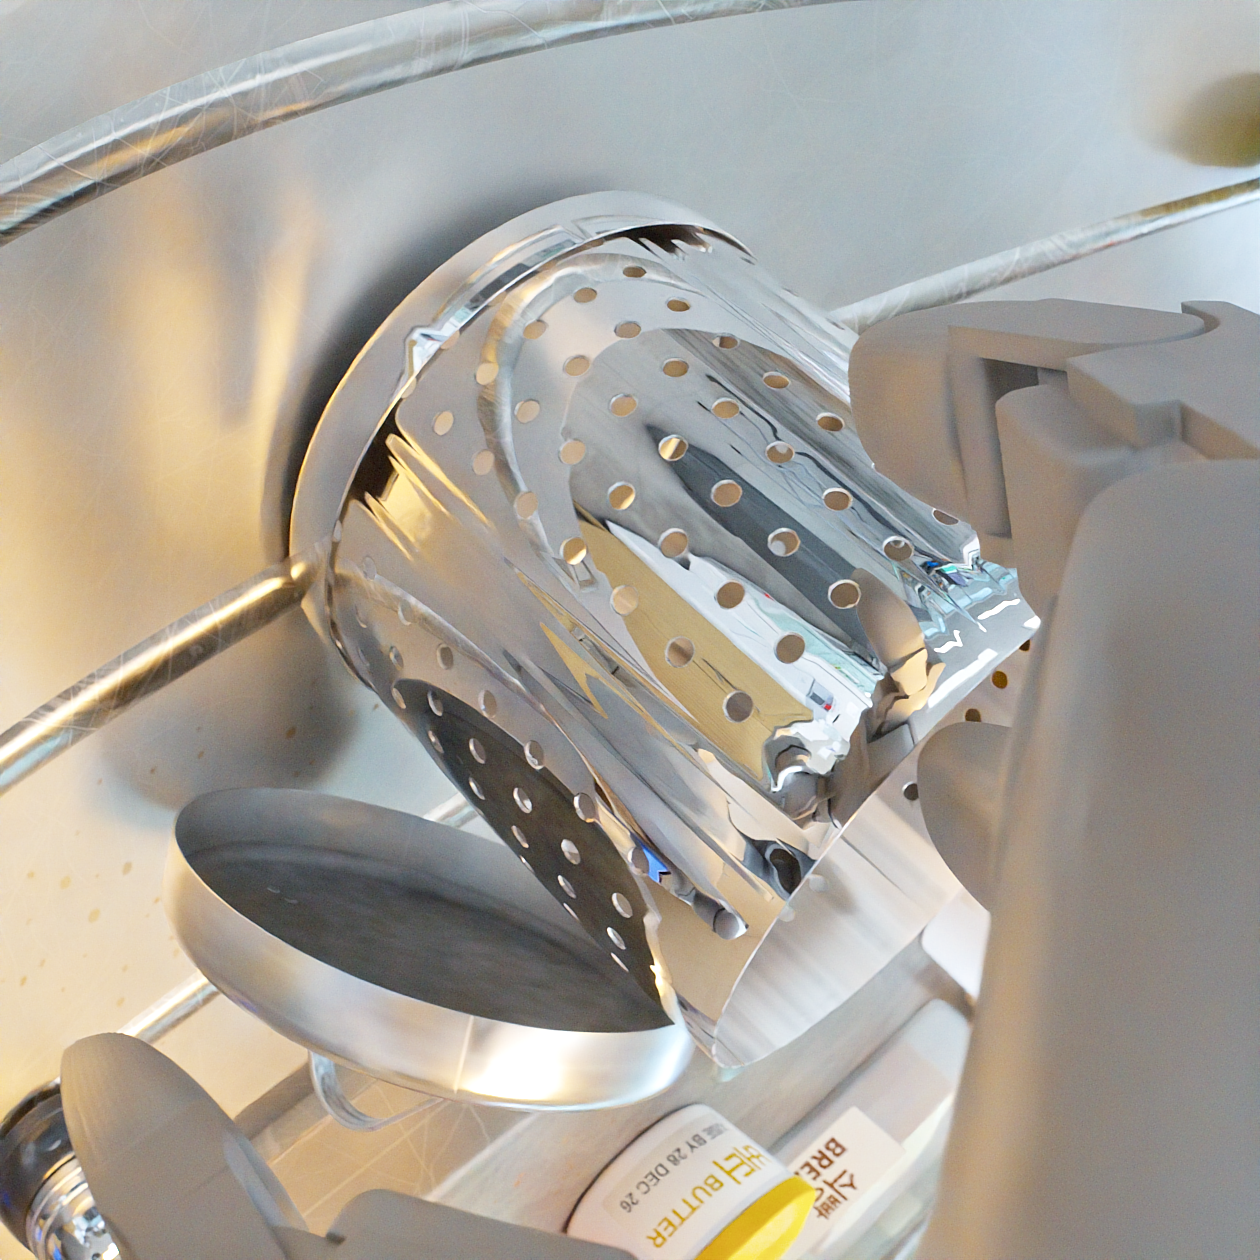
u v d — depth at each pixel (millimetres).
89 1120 78
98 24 109
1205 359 105
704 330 197
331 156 168
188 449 181
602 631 180
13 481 148
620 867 185
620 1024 257
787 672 174
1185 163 430
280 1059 316
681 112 230
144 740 209
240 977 180
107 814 209
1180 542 66
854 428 193
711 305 202
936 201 326
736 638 176
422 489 189
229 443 189
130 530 179
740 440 186
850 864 278
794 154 267
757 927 175
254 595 214
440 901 284
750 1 217
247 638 222
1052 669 63
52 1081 226
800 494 183
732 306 204
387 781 291
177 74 130
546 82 196
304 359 193
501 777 195
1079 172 376
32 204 119
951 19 274
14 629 164
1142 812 51
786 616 176
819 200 287
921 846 280
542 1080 196
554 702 183
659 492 182
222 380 179
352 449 193
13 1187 207
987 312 138
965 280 363
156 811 223
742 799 174
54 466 155
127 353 156
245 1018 291
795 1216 461
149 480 177
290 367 191
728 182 257
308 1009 179
